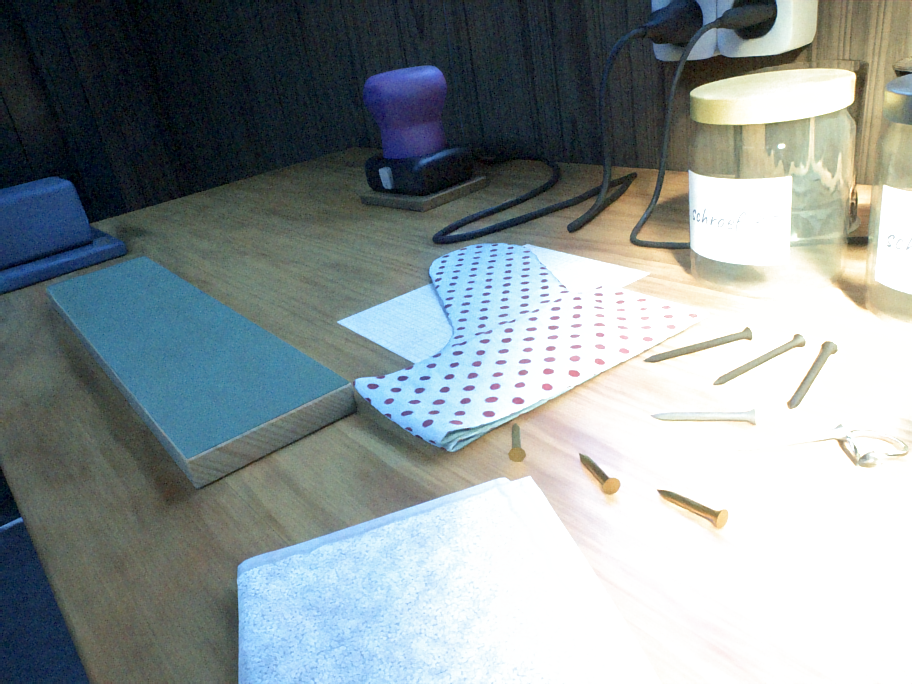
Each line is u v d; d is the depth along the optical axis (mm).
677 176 697
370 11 1017
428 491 310
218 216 871
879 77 552
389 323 484
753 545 252
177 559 297
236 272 649
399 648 225
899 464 277
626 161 768
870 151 576
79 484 363
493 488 290
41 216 738
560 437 331
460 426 330
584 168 788
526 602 233
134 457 378
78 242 766
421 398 366
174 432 357
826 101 377
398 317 491
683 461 300
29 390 482
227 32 1397
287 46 1236
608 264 516
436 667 216
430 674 214
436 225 681
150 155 1854
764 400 331
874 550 241
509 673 210
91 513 337
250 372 406
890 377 331
